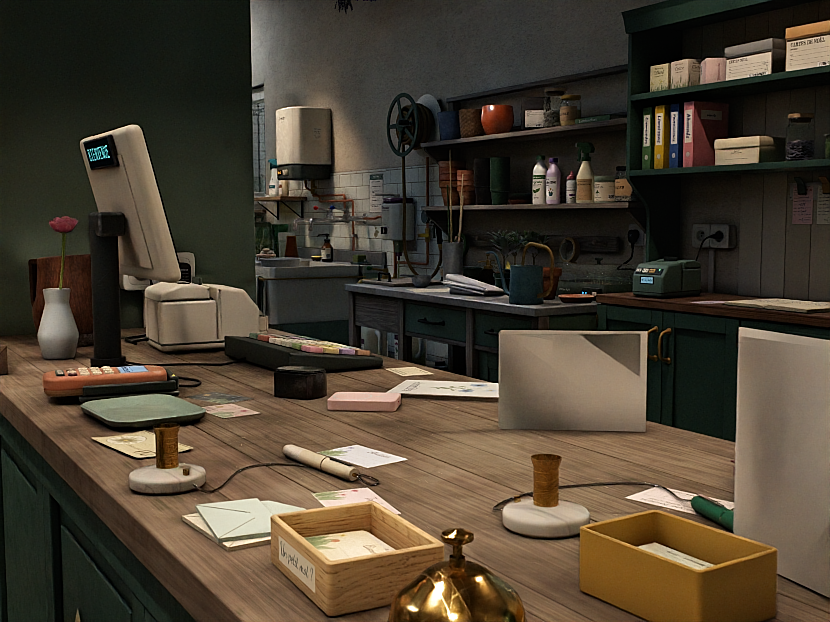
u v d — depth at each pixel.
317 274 5.442
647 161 3.502
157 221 1.463
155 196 1.458
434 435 1.175
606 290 3.663
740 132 3.403
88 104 2.243
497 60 4.636
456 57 4.928
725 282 3.534
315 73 6.313
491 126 4.381
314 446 1.121
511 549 0.774
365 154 5.795
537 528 0.796
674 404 3.241
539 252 4.220
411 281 4.585
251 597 0.678
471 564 0.577
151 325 1.933
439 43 5.055
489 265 4.564
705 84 3.214
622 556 0.650
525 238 4.452
